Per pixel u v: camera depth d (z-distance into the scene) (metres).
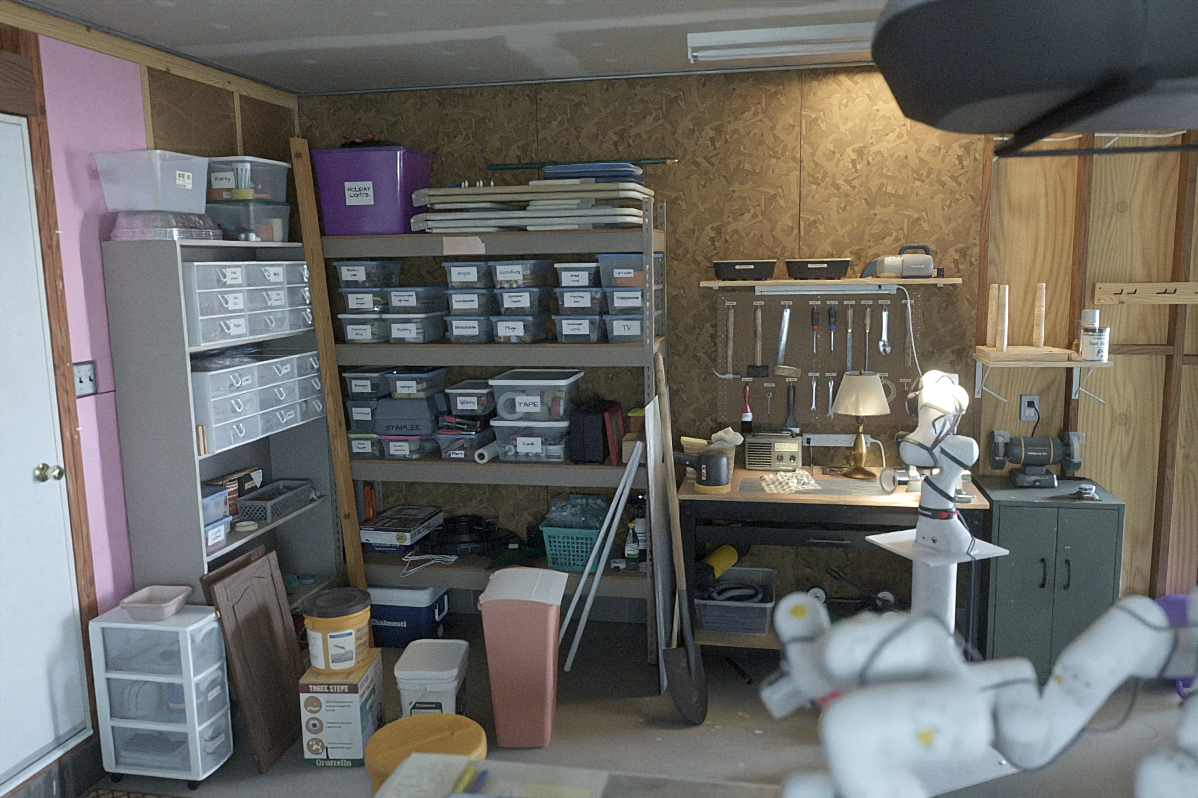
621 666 4.174
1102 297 4.022
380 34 3.423
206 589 3.377
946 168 4.081
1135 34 1.391
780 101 4.172
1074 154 2.136
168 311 3.280
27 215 2.978
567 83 4.340
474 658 4.287
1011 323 4.207
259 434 3.684
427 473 4.243
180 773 3.239
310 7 3.049
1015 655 3.902
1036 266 4.151
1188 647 1.512
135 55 3.462
